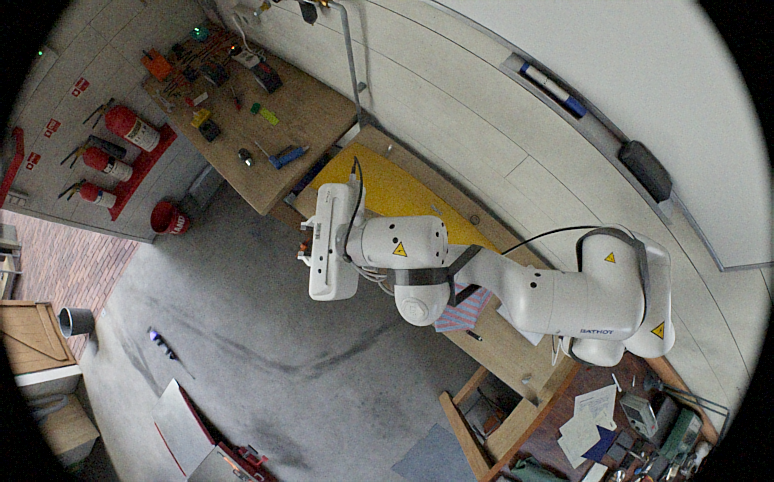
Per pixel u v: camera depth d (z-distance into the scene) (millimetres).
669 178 286
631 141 292
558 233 679
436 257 311
